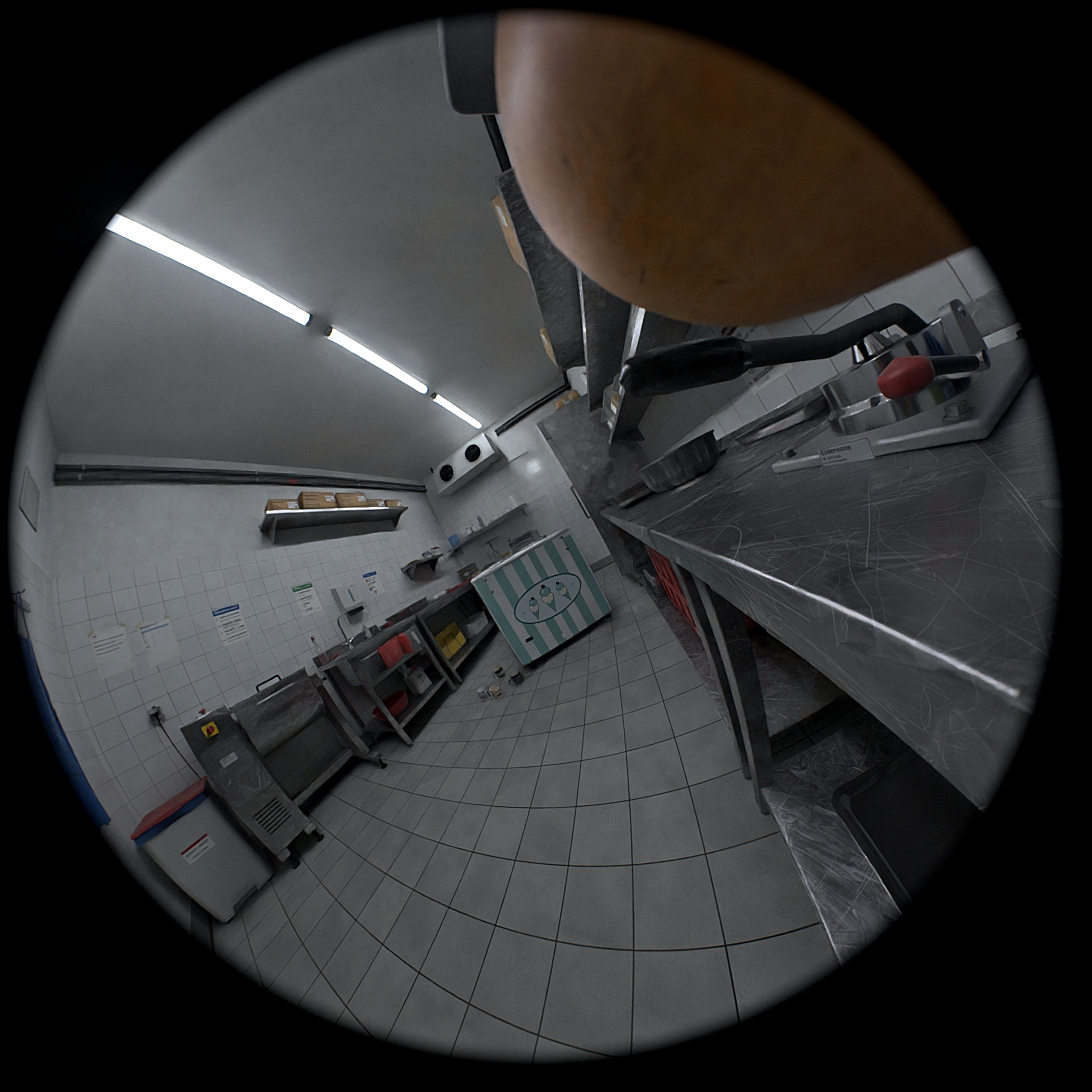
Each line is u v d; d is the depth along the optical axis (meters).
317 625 1.601
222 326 0.527
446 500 4.162
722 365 0.109
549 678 1.501
